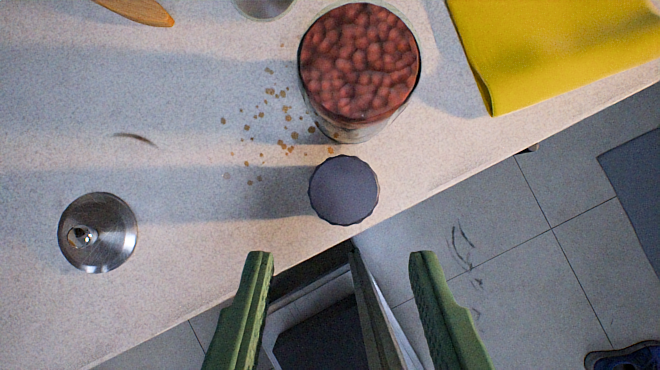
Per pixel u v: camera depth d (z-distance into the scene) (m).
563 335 1.124
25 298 0.298
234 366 0.111
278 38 0.293
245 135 0.294
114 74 0.296
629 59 0.270
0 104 0.299
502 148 0.289
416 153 0.290
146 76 0.296
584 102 0.287
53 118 0.298
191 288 0.294
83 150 0.297
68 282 0.297
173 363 1.152
